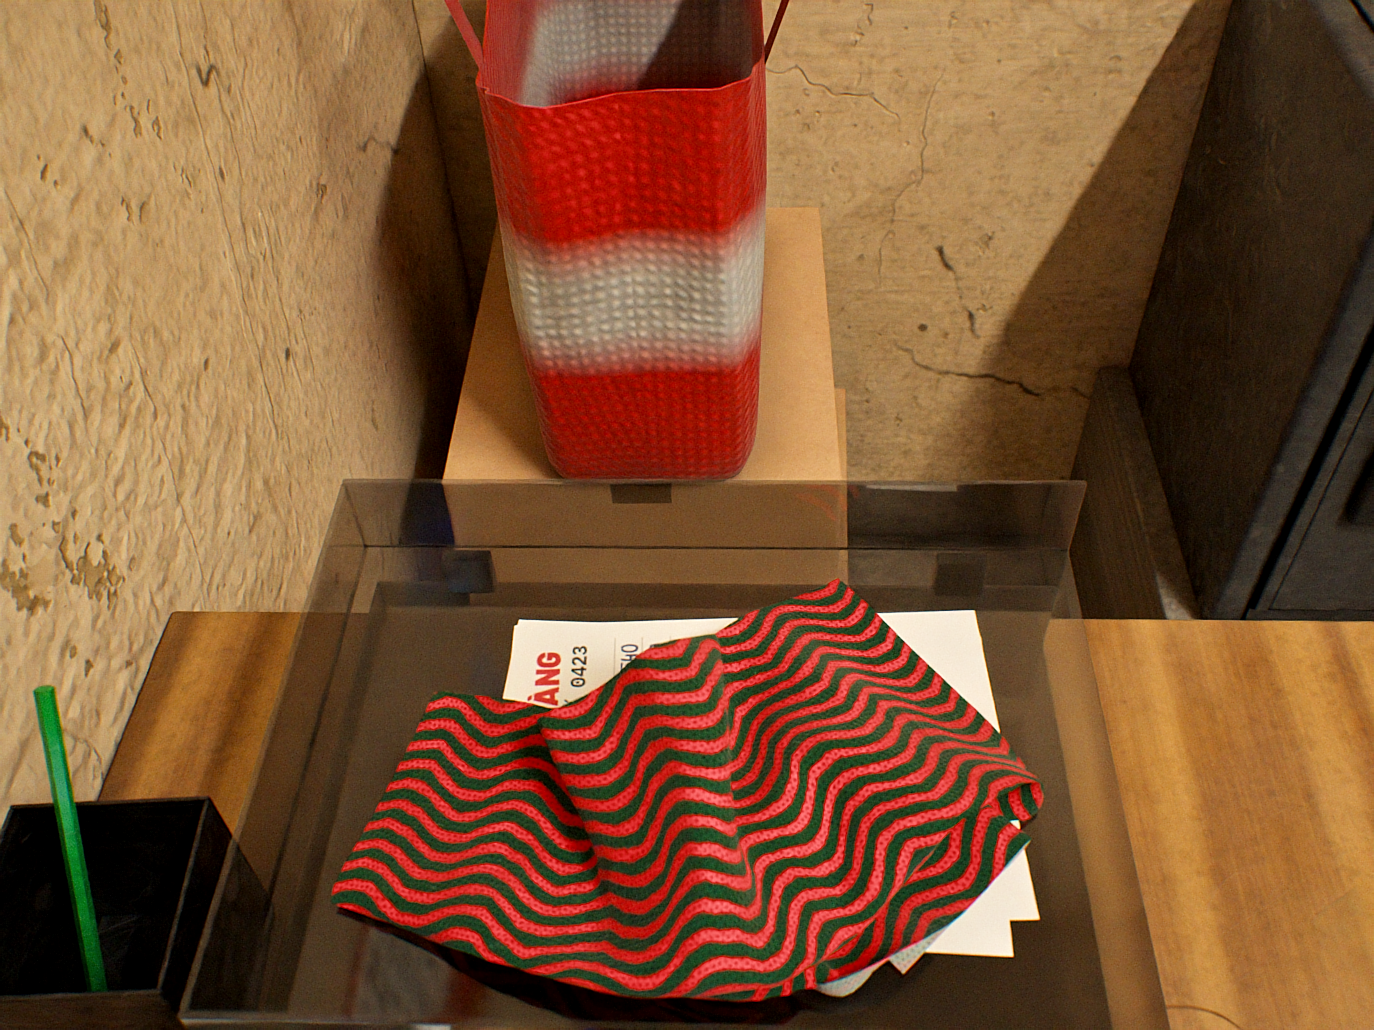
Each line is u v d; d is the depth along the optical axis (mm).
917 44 1220
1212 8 1184
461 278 1418
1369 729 629
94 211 632
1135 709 642
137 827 525
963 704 550
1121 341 1473
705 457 984
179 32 725
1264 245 1078
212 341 770
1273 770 616
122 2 659
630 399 937
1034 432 1583
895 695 547
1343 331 958
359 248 1054
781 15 797
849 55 1231
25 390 573
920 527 1710
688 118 767
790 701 536
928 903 486
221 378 783
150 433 692
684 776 470
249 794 626
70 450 611
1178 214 1298
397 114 1163
